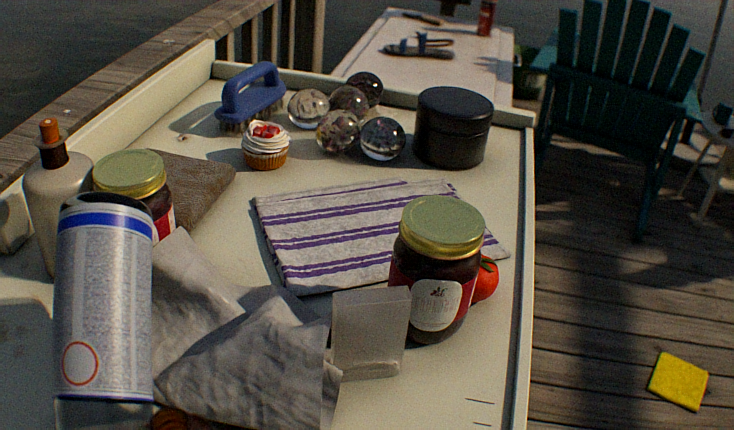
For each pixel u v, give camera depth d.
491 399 0.498
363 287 0.614
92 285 0.395
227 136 0.866
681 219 2.426
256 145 0.767
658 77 2.038
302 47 1.808
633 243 2.246
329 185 0.773
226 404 0.448
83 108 0.773
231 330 0.490
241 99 0.893
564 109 2.439
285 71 1.015
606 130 2.413
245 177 0.775
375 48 2.141
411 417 0.479
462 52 2.188
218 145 0.842
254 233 0.676
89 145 0.723
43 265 0.593
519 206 0.764
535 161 2.441
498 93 1.909
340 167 0.813
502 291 0.622
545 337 1.789
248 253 0.646
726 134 2.149
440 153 0.815
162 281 0.536
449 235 0.484
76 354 0.374
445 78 1.941
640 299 1.958
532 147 0.892
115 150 0.789
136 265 0.424
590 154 2.880
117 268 0.409
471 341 0.558
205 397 0.453
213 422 0.456
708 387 1.594
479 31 2.391
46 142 0.510
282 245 0.646
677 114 2.072
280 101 0.946
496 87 1.953
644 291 1.996
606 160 2.833
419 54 2.090
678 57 1.911
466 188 0.791
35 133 0.706
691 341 1.775
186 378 0.465
